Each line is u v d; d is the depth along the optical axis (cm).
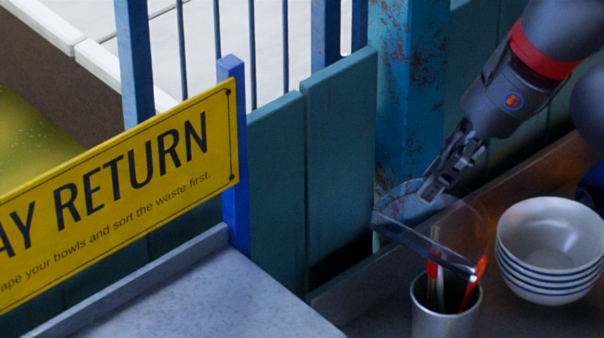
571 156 267.0
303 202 236.8
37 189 188.0
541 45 195.0
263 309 210.1
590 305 249.7
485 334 245.4
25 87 471.6
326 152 234.6
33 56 459.1
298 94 225.1
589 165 272.3
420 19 227.0
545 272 240.5
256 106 389.6
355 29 392.6
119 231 200.7
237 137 206.8
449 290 241.6
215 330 207.4
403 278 251.5
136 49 351.4
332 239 246.0
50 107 465.1
